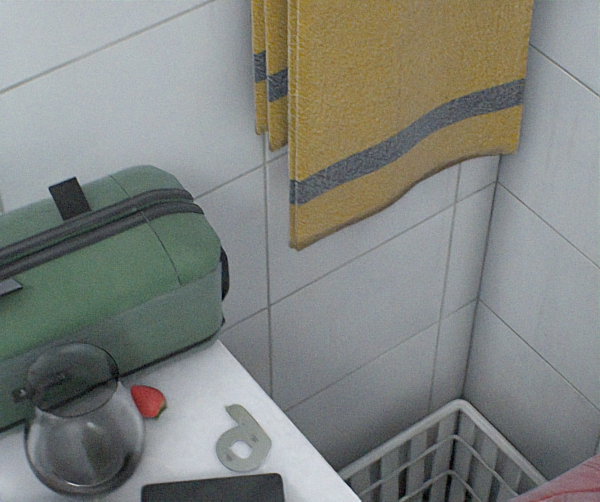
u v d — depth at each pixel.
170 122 1.081
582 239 1.378
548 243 1.433
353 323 1.470
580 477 0.972
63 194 0.950
